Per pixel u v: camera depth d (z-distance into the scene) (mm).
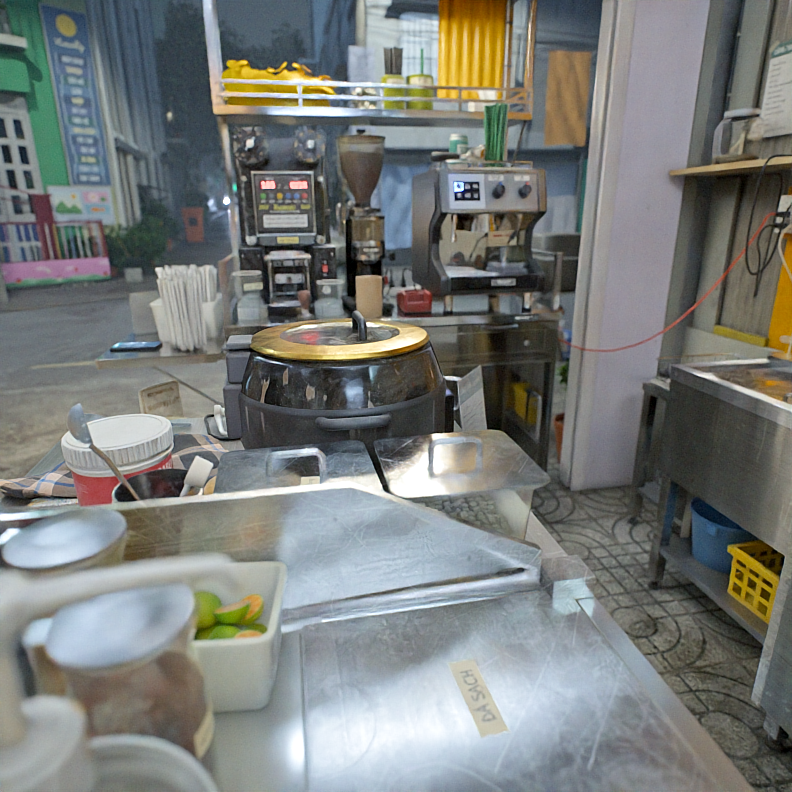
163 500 500
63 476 793
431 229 1957
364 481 606
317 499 520
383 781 392
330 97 1939
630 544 2152
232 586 220
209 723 367
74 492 775
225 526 510
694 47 2066
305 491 515
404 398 764
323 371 735
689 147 2185
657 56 2051
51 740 199
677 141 2163
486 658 499
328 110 1950
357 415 735
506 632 530
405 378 769
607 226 2211
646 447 2179
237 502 505
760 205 2058
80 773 204
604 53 2083
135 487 591
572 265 3138
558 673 482
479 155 1885
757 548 1589
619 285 2301
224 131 2114
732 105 2124
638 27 2008
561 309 3316
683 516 2020
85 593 193
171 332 1860
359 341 818
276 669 494
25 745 194
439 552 563
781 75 1915
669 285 2353
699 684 1513
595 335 2347
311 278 2170
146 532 498
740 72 2078
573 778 392
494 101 2044
